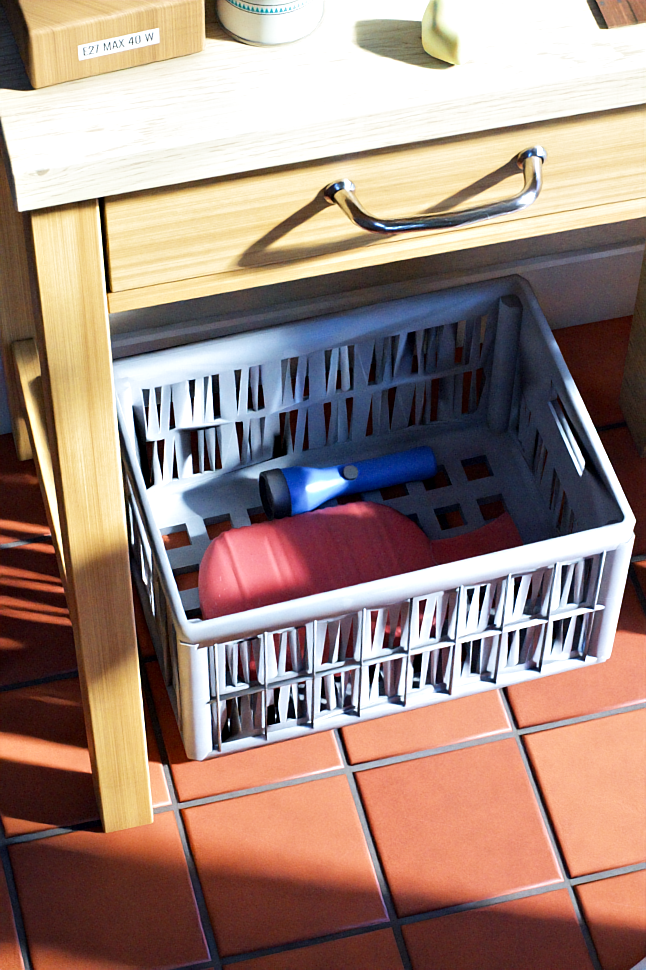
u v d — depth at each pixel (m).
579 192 1.637
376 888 2.126
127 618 1.895
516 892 2.130
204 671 2.068
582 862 2.145
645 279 2.281
